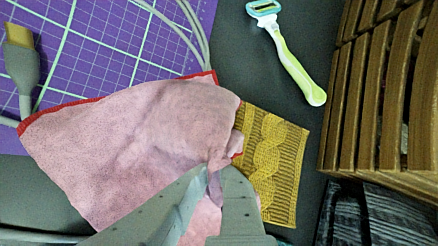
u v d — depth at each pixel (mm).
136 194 176
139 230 75
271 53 284
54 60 178
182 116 141
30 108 163
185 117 139
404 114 308
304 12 322
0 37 171
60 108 169
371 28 306
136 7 212
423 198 290
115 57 197
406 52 246
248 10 265
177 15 230
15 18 176
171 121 146
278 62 287
